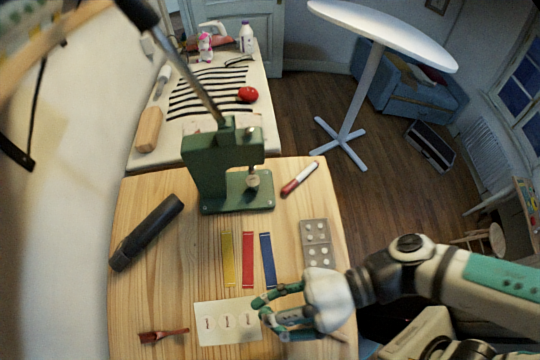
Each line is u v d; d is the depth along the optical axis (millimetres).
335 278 255
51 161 283
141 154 569
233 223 478
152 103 661
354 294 235
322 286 242
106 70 413
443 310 320
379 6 1094
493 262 116
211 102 242
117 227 487
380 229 1374
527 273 70
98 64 369
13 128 167
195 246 462
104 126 460
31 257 228
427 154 1548
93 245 424
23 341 159
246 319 403
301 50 1819
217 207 476
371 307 721
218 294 424
